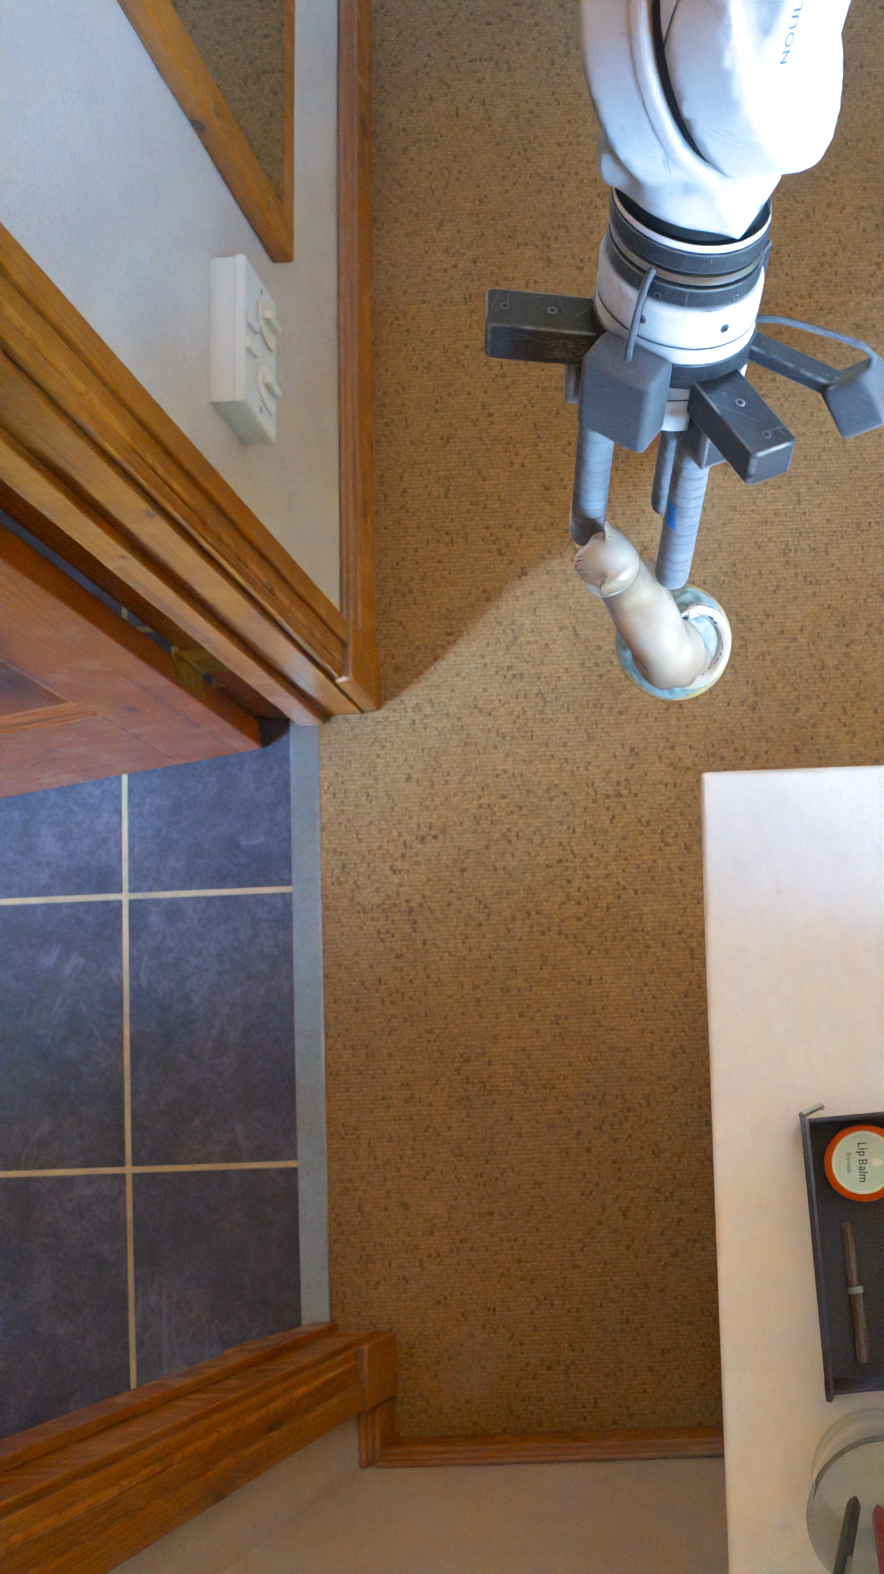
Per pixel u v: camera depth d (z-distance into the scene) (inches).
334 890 71.09
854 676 71.76
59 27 41.41
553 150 73.34
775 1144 32.91
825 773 33.40
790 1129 32.93
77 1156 70.34
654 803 71.37
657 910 71.06
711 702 71.67
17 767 67.07
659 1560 49.94
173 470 48.08
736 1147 32.90
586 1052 70.65
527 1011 70.76
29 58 39.64
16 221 38.91
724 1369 32.64
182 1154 70.35
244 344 52.77
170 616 56.09
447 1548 52.33
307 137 64.91
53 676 57.44
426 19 73.77
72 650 55.33
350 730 71.55
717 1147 32.91
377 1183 70.26
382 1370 67.23
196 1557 47.78
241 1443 50.88
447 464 72.35
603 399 23.51
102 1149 70.36
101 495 46.36
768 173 20.47
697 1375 69.76
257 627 58.96
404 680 71.70
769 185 22.12
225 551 52.59
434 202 73.17
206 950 70.93
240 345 52.72
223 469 53.94
